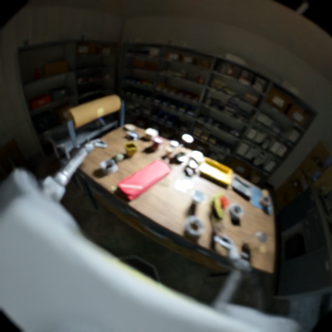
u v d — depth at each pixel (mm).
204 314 56
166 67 2080
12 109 1013
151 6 1093
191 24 1446
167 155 1166
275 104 1443
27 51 706
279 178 2360
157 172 960
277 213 2016
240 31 1202
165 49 1711
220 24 1259
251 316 75
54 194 357
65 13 731
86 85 2142
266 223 837
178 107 2319
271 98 1433
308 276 631
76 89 1666
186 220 769
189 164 1119
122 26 1814
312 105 1244
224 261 710
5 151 1121
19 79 789
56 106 1785
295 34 521
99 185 840
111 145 1118
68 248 70
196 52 1596
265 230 789
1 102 778
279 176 2337
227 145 2444
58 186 438
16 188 111
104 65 1930
